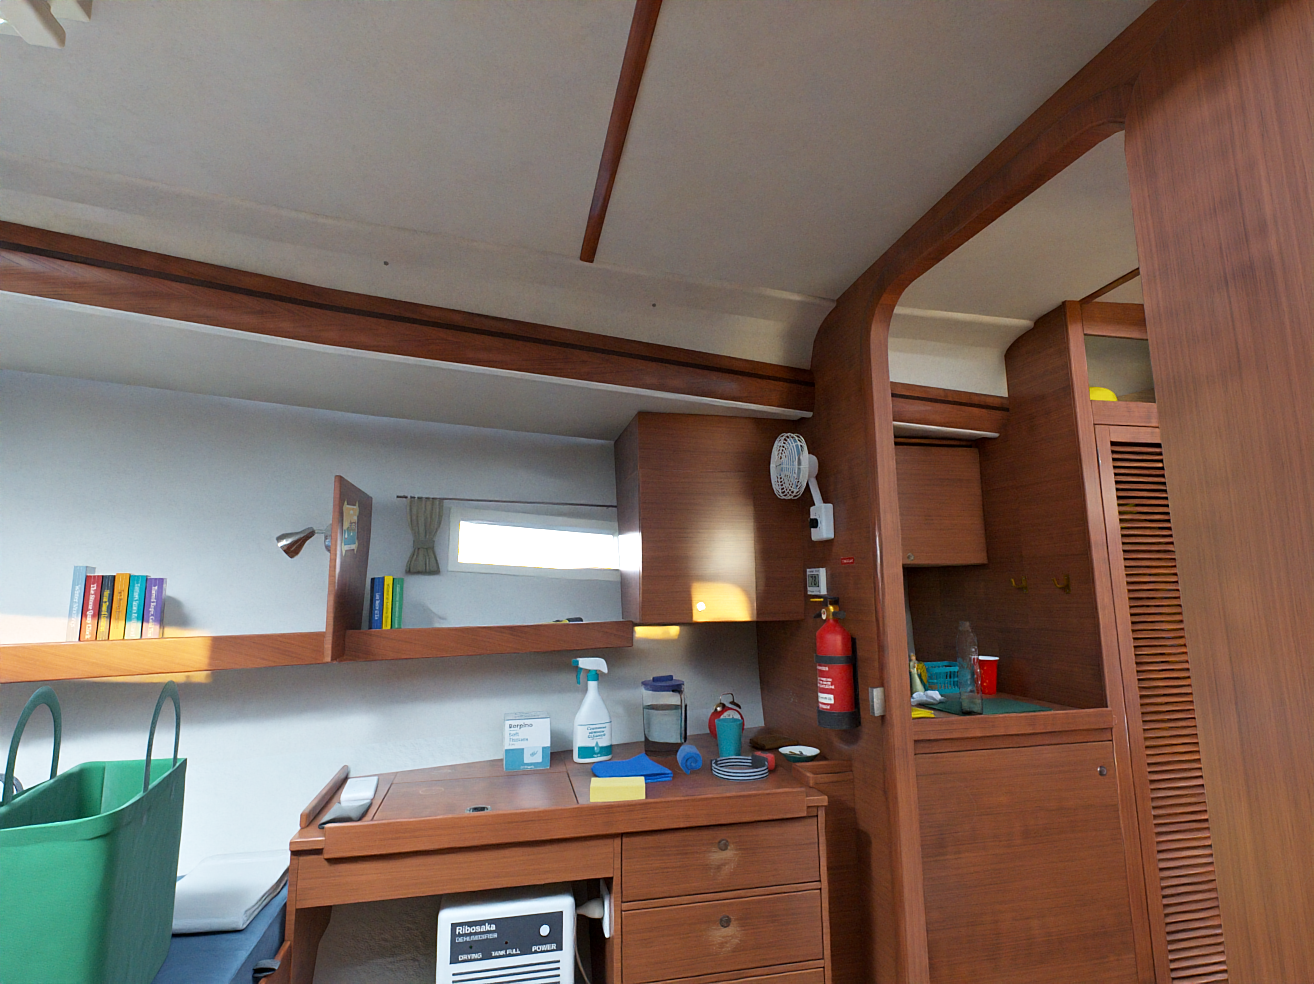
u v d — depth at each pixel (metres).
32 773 1.412
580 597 2.112
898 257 1.523
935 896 1.579
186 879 1.323
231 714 1.618
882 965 1.547
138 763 1.130
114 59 0.939
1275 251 0.714
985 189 1.249
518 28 0.928
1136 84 0.877
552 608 2.060
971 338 2.080
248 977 1.111
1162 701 1.787
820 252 1.584
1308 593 0.678
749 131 1.161
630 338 1.746
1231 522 0.752
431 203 1.311
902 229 1.507
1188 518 0.799
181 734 1.558
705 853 1.440
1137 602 1.822
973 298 1.874
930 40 0.987
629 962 1.376
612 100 1.072
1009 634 2.118
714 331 1.833
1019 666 2.074
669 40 0.962
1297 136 0.696
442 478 2.070
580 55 0.980
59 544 1.554
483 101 1.058
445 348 1.522
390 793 1.557
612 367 1.688
